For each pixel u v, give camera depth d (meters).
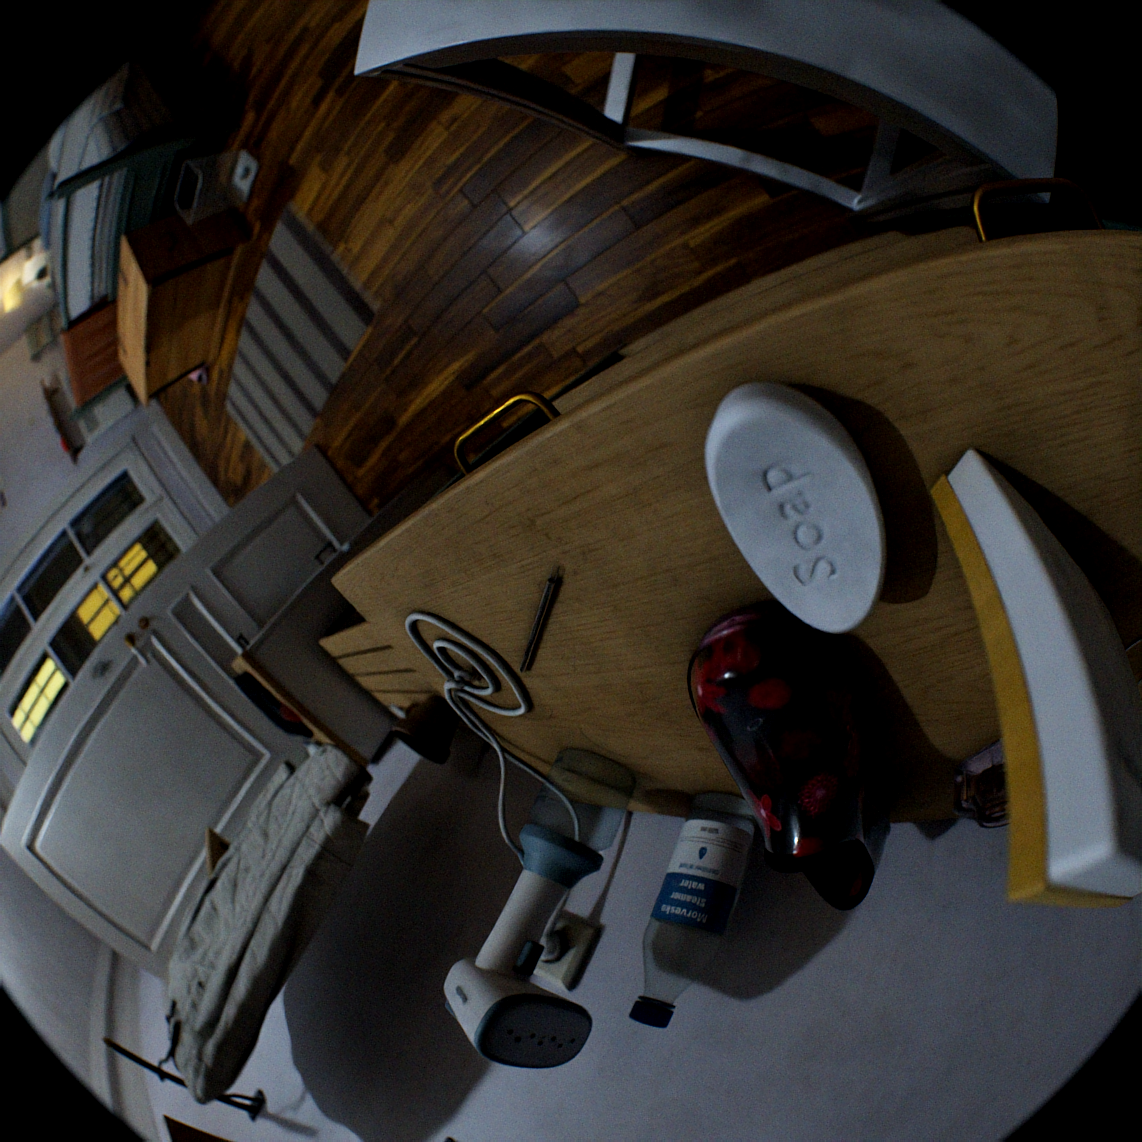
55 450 1.274
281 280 0.993
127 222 0.458
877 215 0.341
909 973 0.177
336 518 1.584
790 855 0.176
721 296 0.699
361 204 0.751
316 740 1.162
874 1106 0.088
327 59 0.348
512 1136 0.185
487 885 0.521
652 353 0.469
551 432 0.174
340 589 0.378
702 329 0.423
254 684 0.879
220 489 2.324
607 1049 0.261
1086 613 0.057
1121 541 0.070
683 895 0.284
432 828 0.683
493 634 0.308
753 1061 0.190
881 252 0.267
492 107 0.505
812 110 0.330
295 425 1.497
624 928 0.376
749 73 0.314
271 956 0.288
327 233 0.836
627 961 0.341
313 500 1.510
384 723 1.030
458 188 0.681
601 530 0.200
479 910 0.490
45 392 1.036
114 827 0.678
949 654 0.156
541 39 0.107
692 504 0.170
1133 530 0.063
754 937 0.296
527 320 0.896
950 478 0.107
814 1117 0.110
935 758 0.205
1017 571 0.067
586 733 0.363
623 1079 0.224
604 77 0.408
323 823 0.437
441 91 0.476
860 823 0.183
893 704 0.193
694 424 0.146
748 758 0.197
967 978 0.134
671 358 0.139
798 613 0.146
